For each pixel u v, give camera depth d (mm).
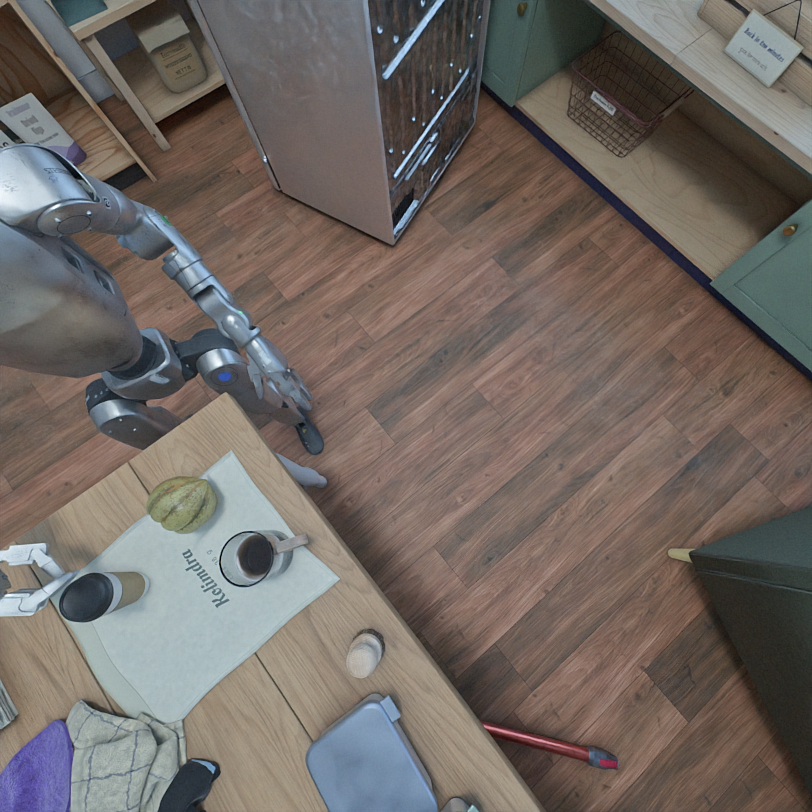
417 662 640
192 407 1552
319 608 659
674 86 1723
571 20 1629
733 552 1129
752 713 1309
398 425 1533
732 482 1481
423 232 1735
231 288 1672
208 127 1867
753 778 1269
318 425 1534
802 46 1082
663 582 1400
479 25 1463
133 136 1853
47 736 611
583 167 1752
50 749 605
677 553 1358
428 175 1627
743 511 1457
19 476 1491
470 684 1327
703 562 1213
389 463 1499
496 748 626
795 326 1438
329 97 1165
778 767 1276
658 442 1517
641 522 1448
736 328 1626
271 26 1065
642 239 1725
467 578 1404
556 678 1331
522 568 1412
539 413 1544
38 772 601
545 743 1253
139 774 561
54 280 513
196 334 864
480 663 1341
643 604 1384
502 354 1601
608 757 1243
